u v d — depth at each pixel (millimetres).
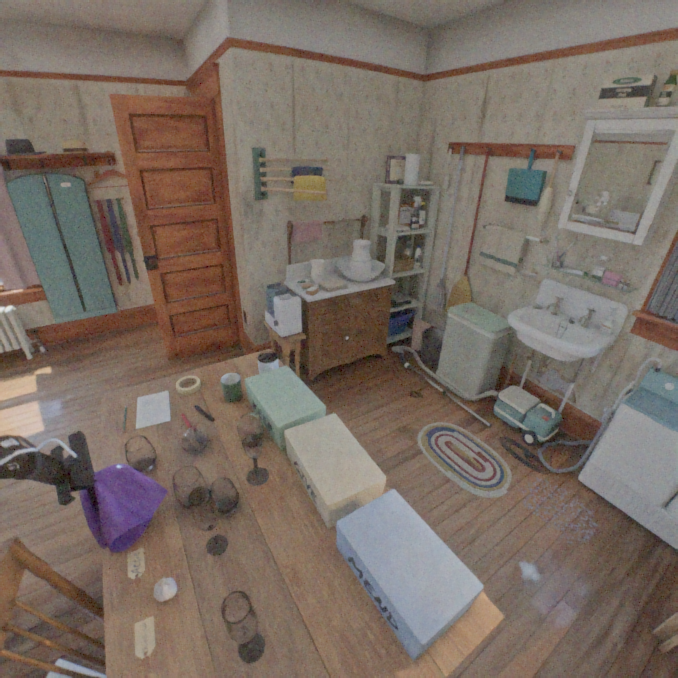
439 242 2888
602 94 1553
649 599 1327
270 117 2103
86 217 2778
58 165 2587
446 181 2584
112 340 3234
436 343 2832
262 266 2548
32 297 2878
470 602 658
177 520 897
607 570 1443
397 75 2415
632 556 1495
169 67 2710
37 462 619
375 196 2677
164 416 1256
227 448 1139
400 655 644
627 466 1618
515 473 1956
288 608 719
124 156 2118
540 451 2078
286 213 2463
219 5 1808
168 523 885
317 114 2252
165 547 826
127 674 595
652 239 1614
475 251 2596
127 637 649
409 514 818
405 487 1876
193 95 2688
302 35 1974
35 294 2882
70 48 2324
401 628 640
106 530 729
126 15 2145
